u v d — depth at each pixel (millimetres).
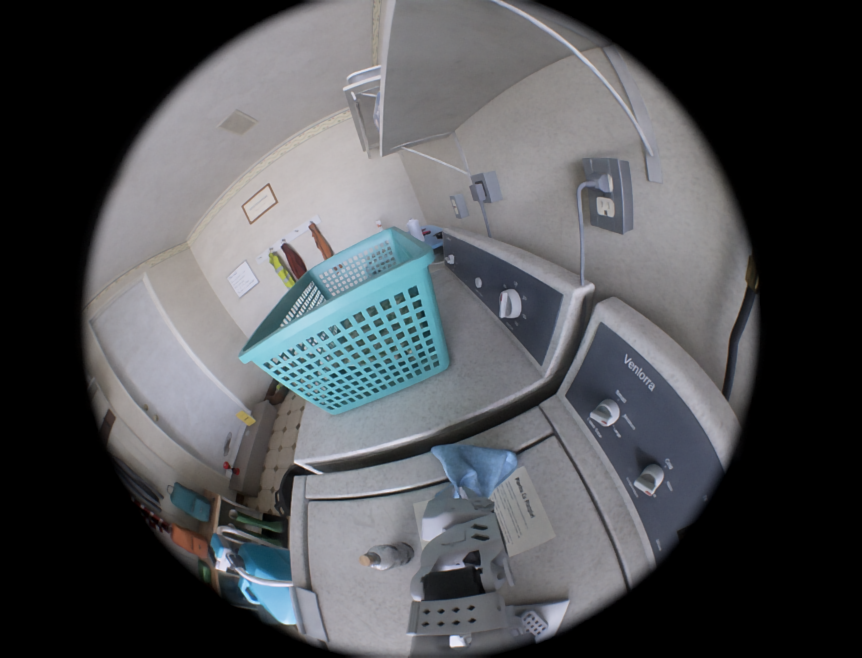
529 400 346
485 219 592
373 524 211
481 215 723
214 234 1374
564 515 137
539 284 296
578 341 275
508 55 89
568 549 92
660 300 167
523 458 232
